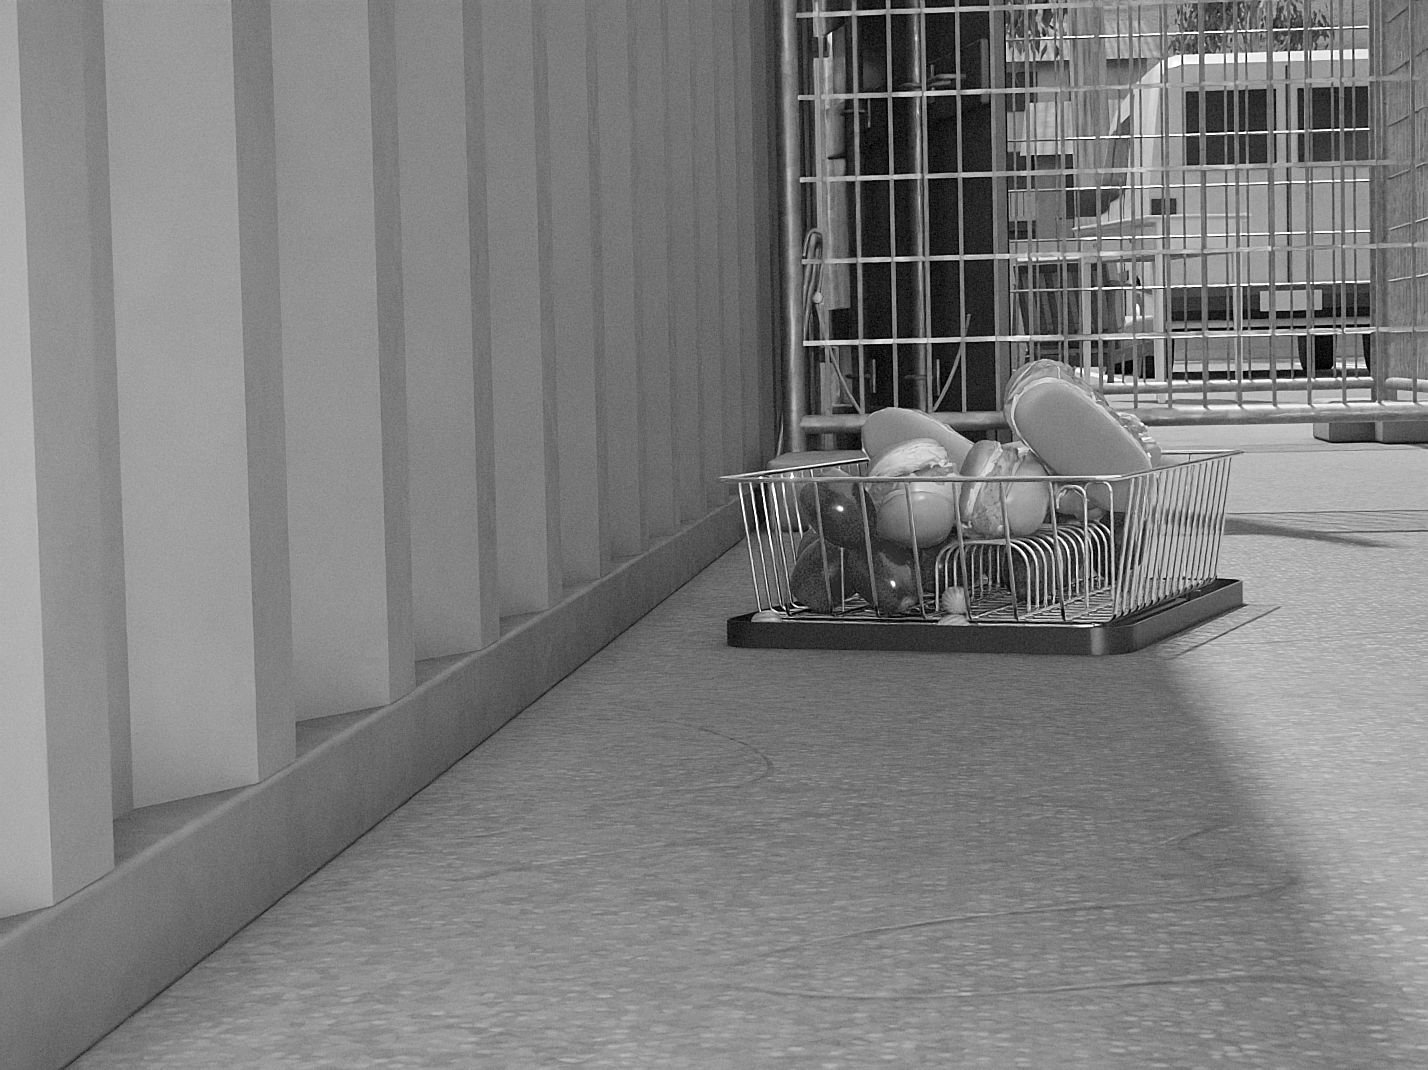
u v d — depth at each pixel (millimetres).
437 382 1736
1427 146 5843
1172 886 1253
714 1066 956
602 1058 970
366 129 1482
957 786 1553
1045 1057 957
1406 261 6157
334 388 1464
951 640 2237
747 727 1818
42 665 958
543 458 2041
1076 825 1418
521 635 1918
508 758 1704
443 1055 980
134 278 1166
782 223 4025
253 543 1234
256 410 1243
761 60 4169
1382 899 1212
